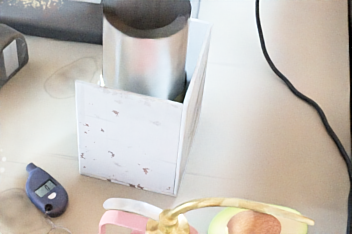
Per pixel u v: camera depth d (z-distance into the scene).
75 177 0.892
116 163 0.864
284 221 0.821
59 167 0.899
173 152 0.827
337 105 0.988
